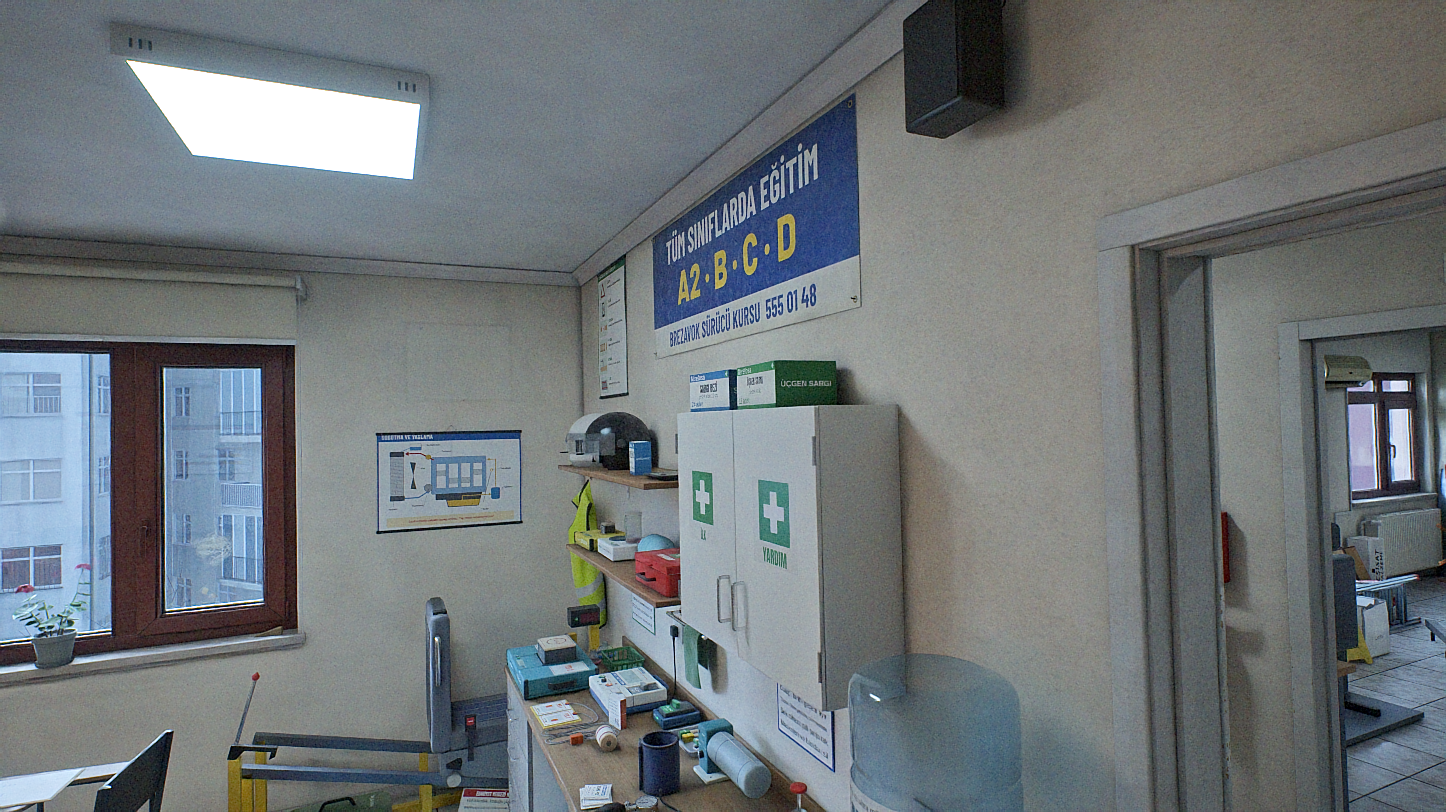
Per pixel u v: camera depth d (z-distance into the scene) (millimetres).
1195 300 1101
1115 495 1073
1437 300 2147
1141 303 1050
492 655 3787
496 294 3847
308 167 2113
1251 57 912
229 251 3301
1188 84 983
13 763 2995
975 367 1342
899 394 1542
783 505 1576
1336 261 2371
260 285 3241
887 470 1530
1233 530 2667
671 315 2752
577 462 3081
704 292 2469
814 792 1873
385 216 2837
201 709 3262
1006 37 1267
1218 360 2707
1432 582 7488
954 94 1193
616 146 2173
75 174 2312
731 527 1818
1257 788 2607
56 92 1759
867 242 1637
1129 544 1055
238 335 3201
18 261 3045
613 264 3434
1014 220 1255
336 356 3525
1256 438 2593
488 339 3823
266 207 2691
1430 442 7903
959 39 1186
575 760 2232
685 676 2487
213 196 2553
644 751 2027
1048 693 1203
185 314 3123
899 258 1536
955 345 1388
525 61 1655
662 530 2886
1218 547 1099
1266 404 2562
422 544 3661
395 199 2630
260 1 1404
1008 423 1273
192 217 2797
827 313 1782
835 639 1464
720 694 2398
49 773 2452
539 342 3934
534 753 2685
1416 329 2250
